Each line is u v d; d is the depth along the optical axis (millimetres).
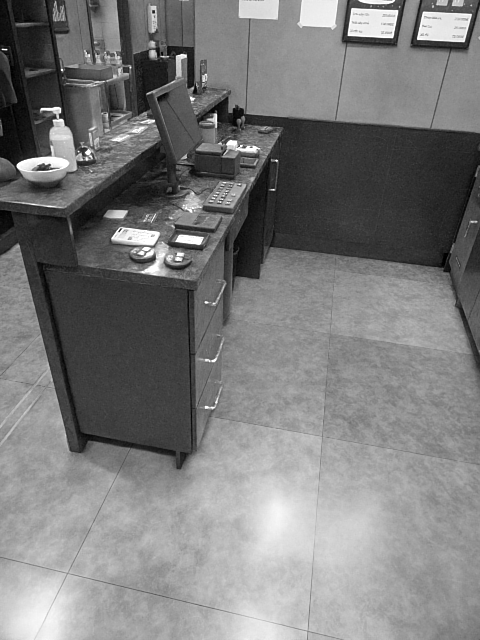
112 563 1601
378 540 1705
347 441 2082
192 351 1564
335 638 1438
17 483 1844
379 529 1740
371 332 2775
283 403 2262
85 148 1631
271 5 2807
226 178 2193
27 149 3647
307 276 3305
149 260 1486
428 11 2666
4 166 3476
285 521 1753
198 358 1628
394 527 1749
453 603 1535
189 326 1520
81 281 1494
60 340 1657
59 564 1591
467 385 2419
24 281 3106
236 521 1746
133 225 1720
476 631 1469
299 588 1556
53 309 1583
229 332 2722
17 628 1428
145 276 1433
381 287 3217
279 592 1543
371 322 2861
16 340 2587
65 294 1536
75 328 1611
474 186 3026
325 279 3279
